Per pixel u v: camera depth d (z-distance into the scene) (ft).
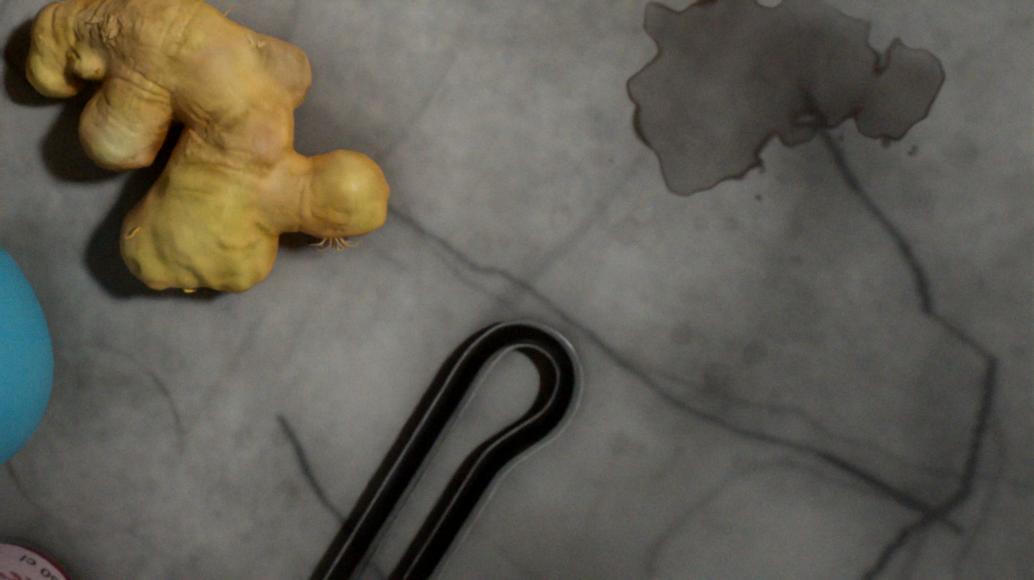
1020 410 1.352
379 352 1.539
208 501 1.596
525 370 1.492
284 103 1.503
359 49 1.548
